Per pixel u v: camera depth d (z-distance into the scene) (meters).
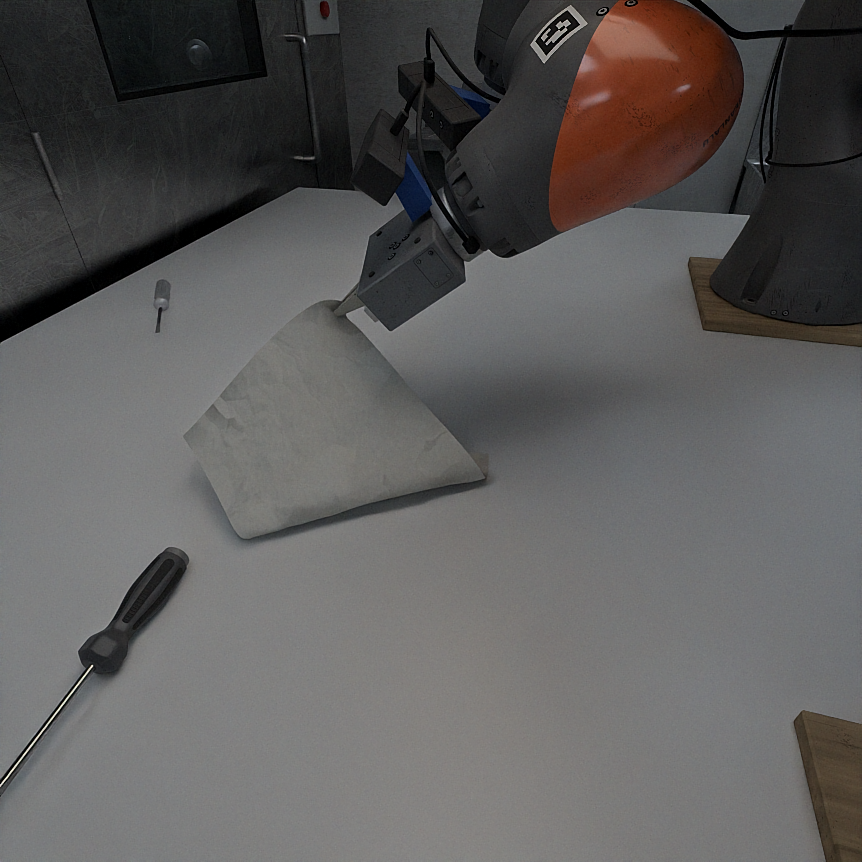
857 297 0.780
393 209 1.360
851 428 0.626
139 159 1.075
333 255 1.101
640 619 0.432
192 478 0.570
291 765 0.350
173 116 1.140
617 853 0.311
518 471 0.573
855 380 0.708
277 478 0.498
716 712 0.374
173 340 0.816
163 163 1.134
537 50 0.380
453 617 0.435
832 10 0.660
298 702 0.382
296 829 0.322
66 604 0.449
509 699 0.382
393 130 0.429
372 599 0.449
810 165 0.726
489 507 0.532
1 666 0.406
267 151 1.473
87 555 0.489
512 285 0.969
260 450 0.513
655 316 0.863
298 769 0.348
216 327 0.849
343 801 0.334
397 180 0.383
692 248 1.111
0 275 0.852
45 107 0.882
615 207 0.416
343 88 1.816
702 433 0.622
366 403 0.524
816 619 0.430
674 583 0.459
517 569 0.472
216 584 0.463
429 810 0.329
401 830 0.321
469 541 0.498
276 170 1.528
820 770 0.329
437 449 0.525
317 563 0.479
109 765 0.351
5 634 0.427
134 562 0.483
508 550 0.489
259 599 0.450
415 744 0.359
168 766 0.350
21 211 0.867
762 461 0.582
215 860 0.311
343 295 0.942
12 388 0.714
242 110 1.348
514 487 0.554
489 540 0.498
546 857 0.310
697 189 1.937
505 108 0.396
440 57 1.918
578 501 0.537
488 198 0.406
